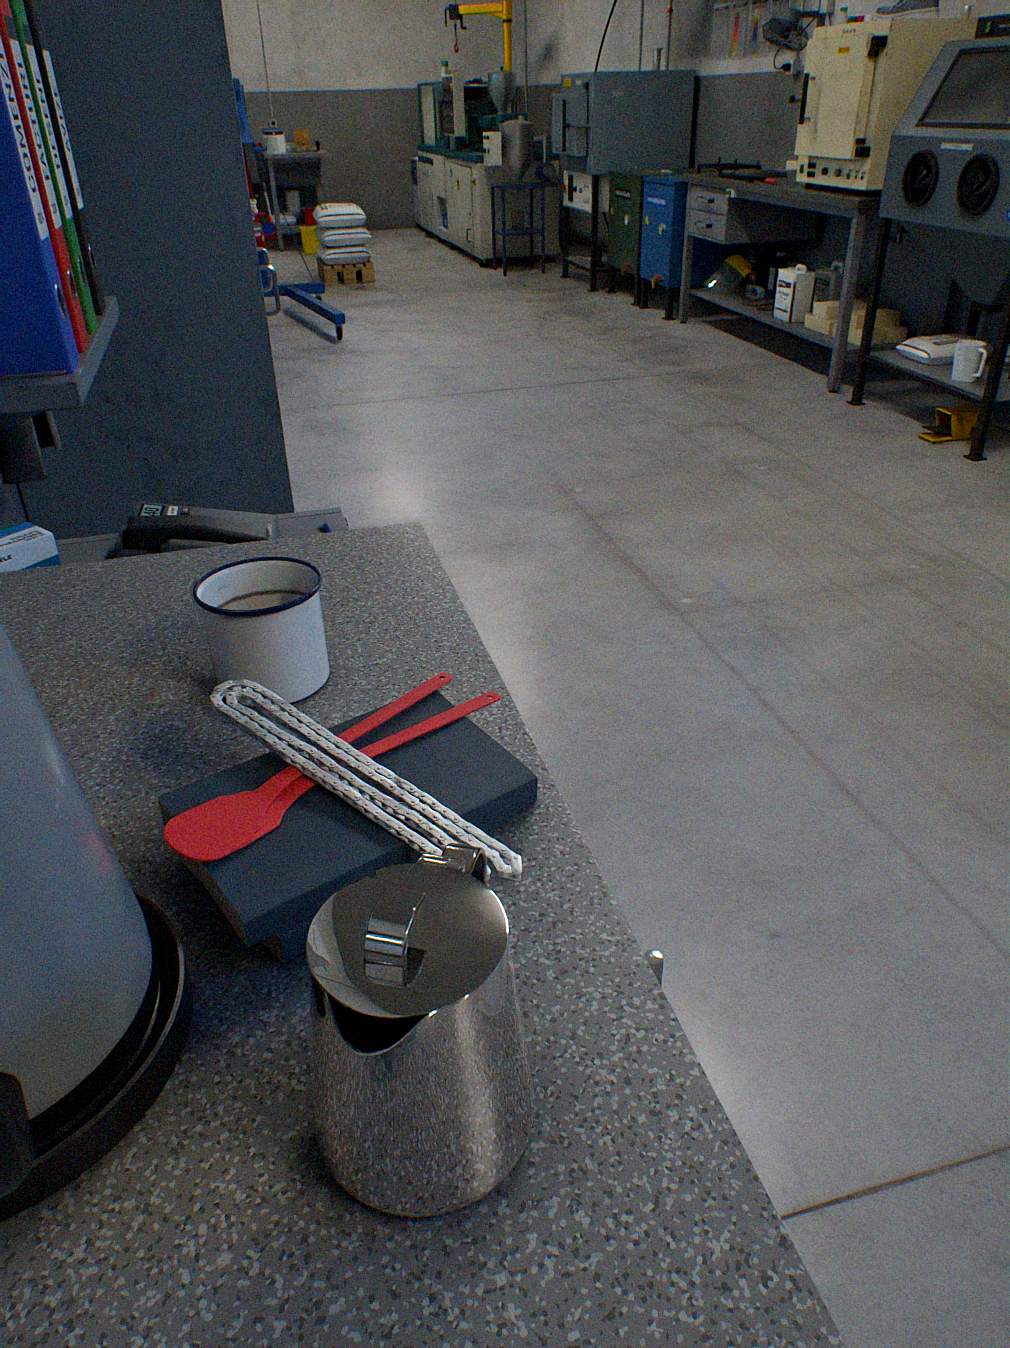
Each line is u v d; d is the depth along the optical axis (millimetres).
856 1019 1516
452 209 8968
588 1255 354
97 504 1862
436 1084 330
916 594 2779
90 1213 371
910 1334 1132
